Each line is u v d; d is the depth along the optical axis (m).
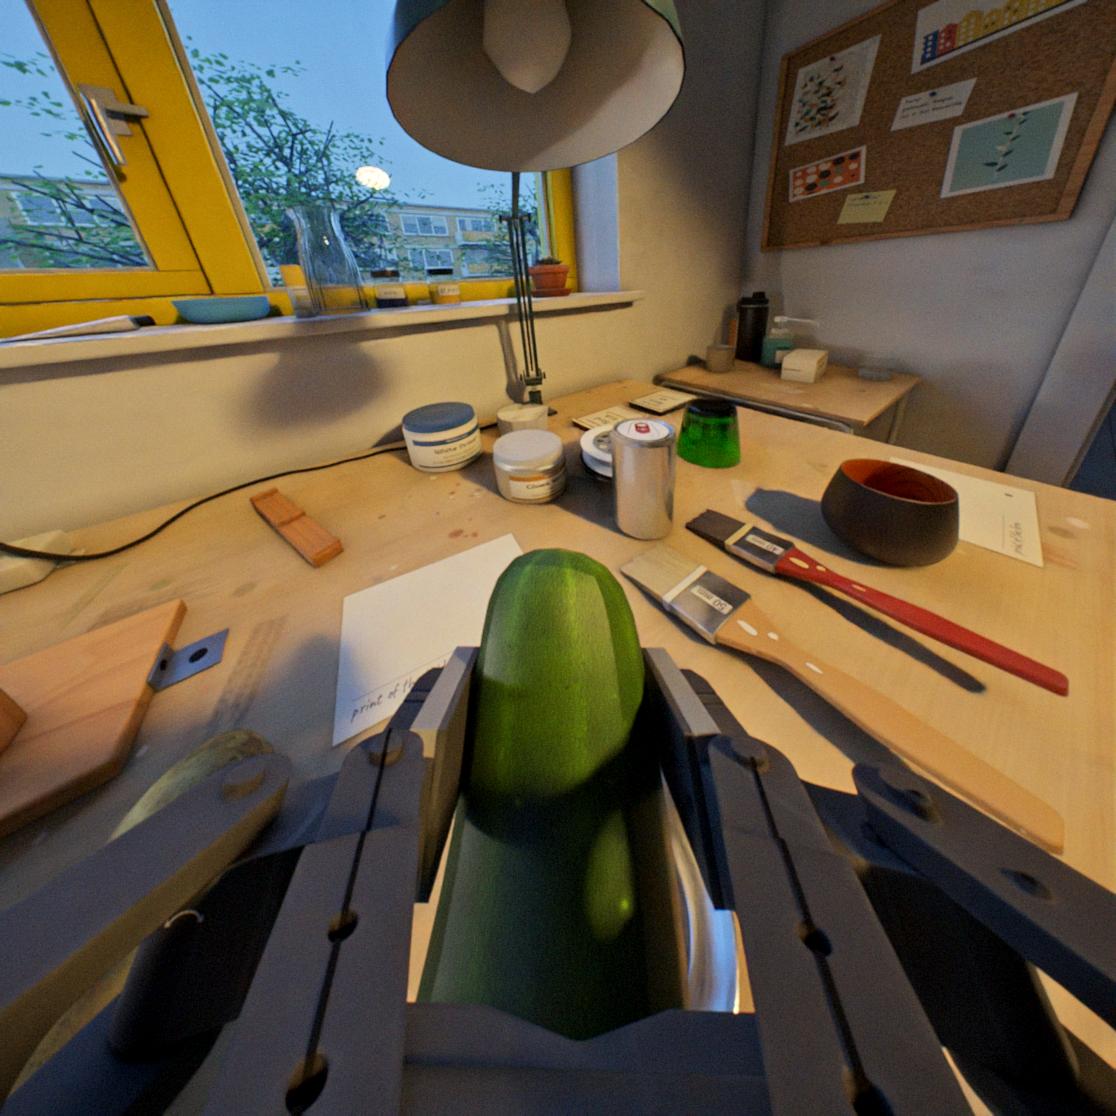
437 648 0.234
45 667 0.224
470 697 0.077
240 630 0.256
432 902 0.137
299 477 0.471
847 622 0.235
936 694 0.193
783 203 0.925
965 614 0.236
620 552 0.308
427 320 0.522
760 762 0.051
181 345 0.379
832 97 0.792
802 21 0.806
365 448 0.558
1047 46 0.568
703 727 0.060
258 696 0.212
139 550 0.347
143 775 0.179
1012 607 0.239
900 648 0.217
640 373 0.905
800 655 0.199
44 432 0.368
